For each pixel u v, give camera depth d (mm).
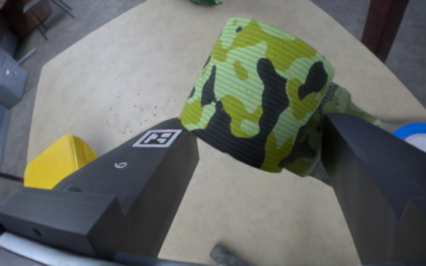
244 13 479
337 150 86
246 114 83
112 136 423
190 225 308
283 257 257
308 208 274
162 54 489
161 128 106
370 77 326
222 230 293
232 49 85
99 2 2616
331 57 364
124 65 514
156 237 70
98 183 69
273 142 86
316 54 78
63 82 574
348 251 236
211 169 337
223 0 525
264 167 90
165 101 422
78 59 604
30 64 2473
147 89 452
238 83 83
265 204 293
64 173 319
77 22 2538
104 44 593
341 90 104
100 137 432
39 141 493
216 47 94
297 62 78
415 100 287
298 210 277
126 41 562
